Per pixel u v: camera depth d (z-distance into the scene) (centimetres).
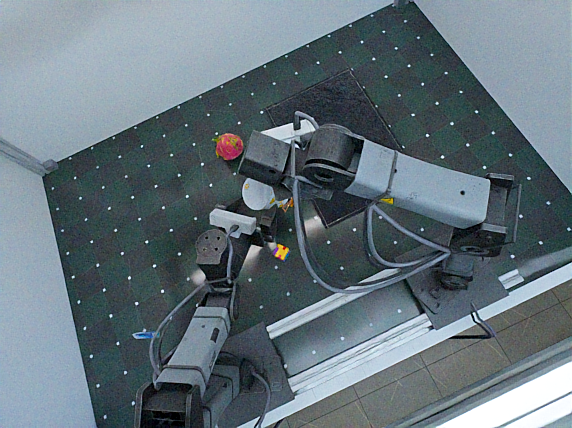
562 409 14.3
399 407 145.5
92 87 100.4
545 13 77.5
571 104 81.4
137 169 113.5
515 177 96.3
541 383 14.1
